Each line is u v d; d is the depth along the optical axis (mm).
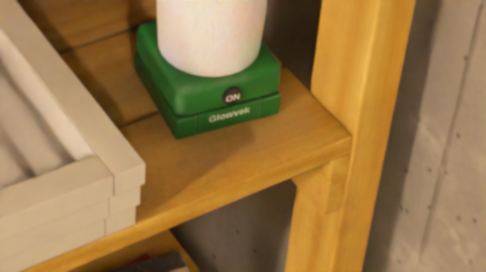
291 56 1221
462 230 1071
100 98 1027
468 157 1030
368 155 1044
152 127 1006
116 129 914
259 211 1393
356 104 998
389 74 990
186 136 998
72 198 871
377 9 932
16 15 999
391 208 1157
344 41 983
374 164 1057
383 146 1048
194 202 953
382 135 1037
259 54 1001
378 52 964
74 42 1075
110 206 901
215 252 1533
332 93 1024
